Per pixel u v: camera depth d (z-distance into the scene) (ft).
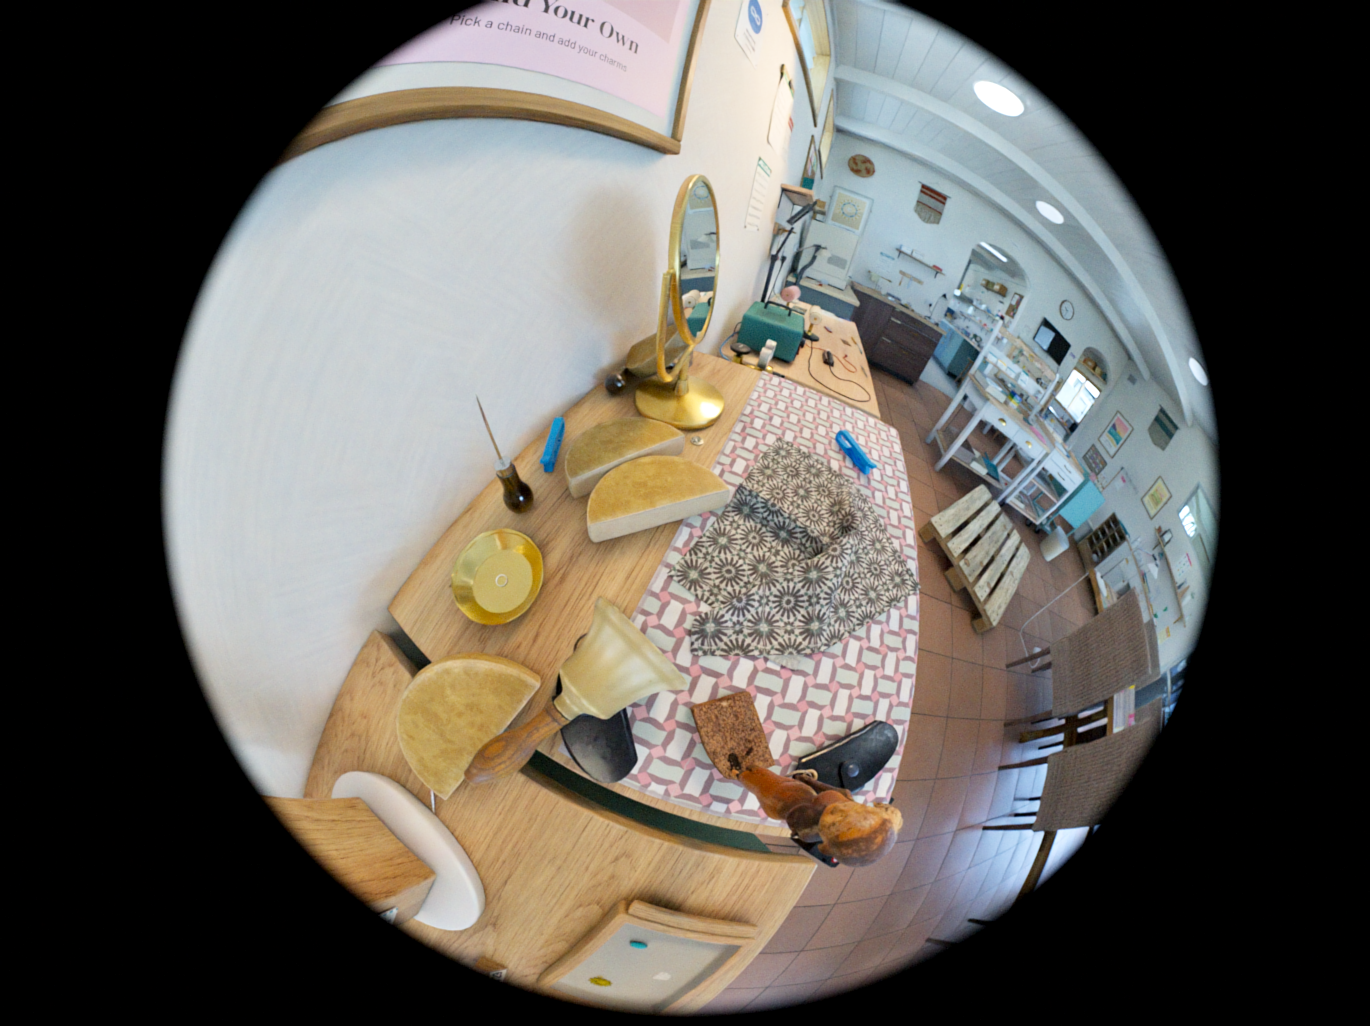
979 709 2.645
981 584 3.821
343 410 0.353
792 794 0.262
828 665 0.703
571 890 0.212
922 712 2.801
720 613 0.755
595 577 0.802
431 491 0.706
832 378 3.049
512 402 0.926
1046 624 3.614
